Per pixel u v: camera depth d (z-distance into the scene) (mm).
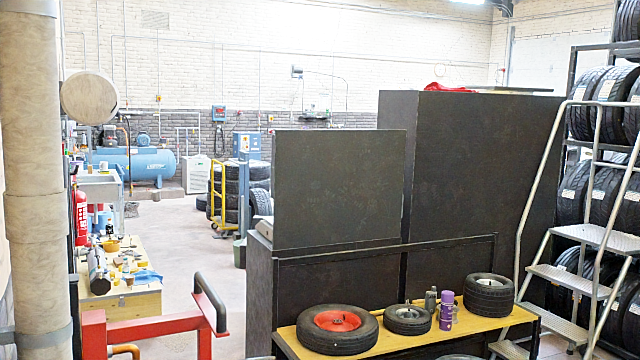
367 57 10355
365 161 2773
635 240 3155
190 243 6046
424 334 2590
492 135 3135
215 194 6992
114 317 3594
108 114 3807
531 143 3290
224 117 9199
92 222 5965
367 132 2748
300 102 9888
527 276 3392
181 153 9069
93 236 4359
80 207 3731
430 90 3042
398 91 3019
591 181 3502
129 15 8335
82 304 3486
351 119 10434
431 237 3060
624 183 2773
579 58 9574
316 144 2628
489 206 3223
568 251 4075
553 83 10113
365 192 2806
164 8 8545
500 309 2782
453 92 2951
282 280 2673
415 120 2881
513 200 3305
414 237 3005
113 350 1371
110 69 8347
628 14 4128
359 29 10173
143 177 8309
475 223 3195
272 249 2629
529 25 10662
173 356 3490
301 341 2410
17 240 760
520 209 3347
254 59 9356
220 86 9168
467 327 2687
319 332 2349
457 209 3112
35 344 789
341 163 2711
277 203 2589
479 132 3086
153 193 8155
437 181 3009
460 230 3151
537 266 3357
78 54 8109
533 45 10511
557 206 3941
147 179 8434
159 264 5292
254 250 2867
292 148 2574
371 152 2780
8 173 750
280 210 2603
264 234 2838
